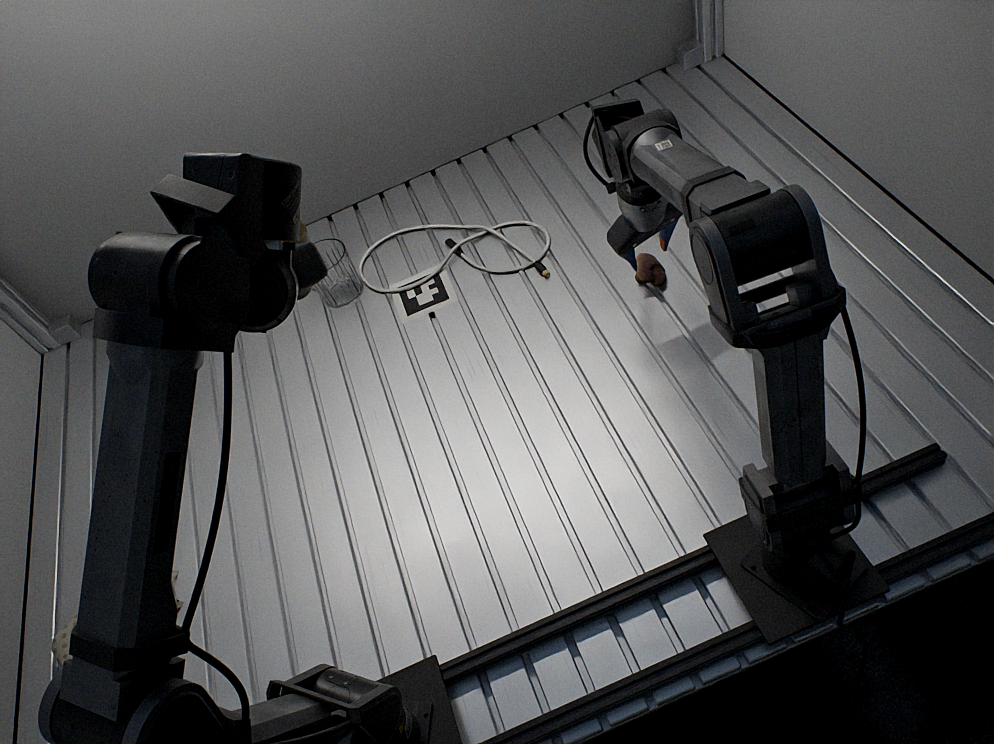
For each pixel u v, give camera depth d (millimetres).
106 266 458
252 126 1313
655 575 884
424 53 1319
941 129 998
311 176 1412
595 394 1078
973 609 1415
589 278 1211
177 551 1099
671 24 1431
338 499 1082
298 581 1019
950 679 1559
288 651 965
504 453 1057
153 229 1386
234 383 1273
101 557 467
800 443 665
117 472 465
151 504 462
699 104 1410
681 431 1008
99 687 464
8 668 1032
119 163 1285
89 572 471
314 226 1472
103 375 1369
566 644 882
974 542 819
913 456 888
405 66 1325
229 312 484
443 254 1332
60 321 1435
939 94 976
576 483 1001
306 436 1165
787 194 588
